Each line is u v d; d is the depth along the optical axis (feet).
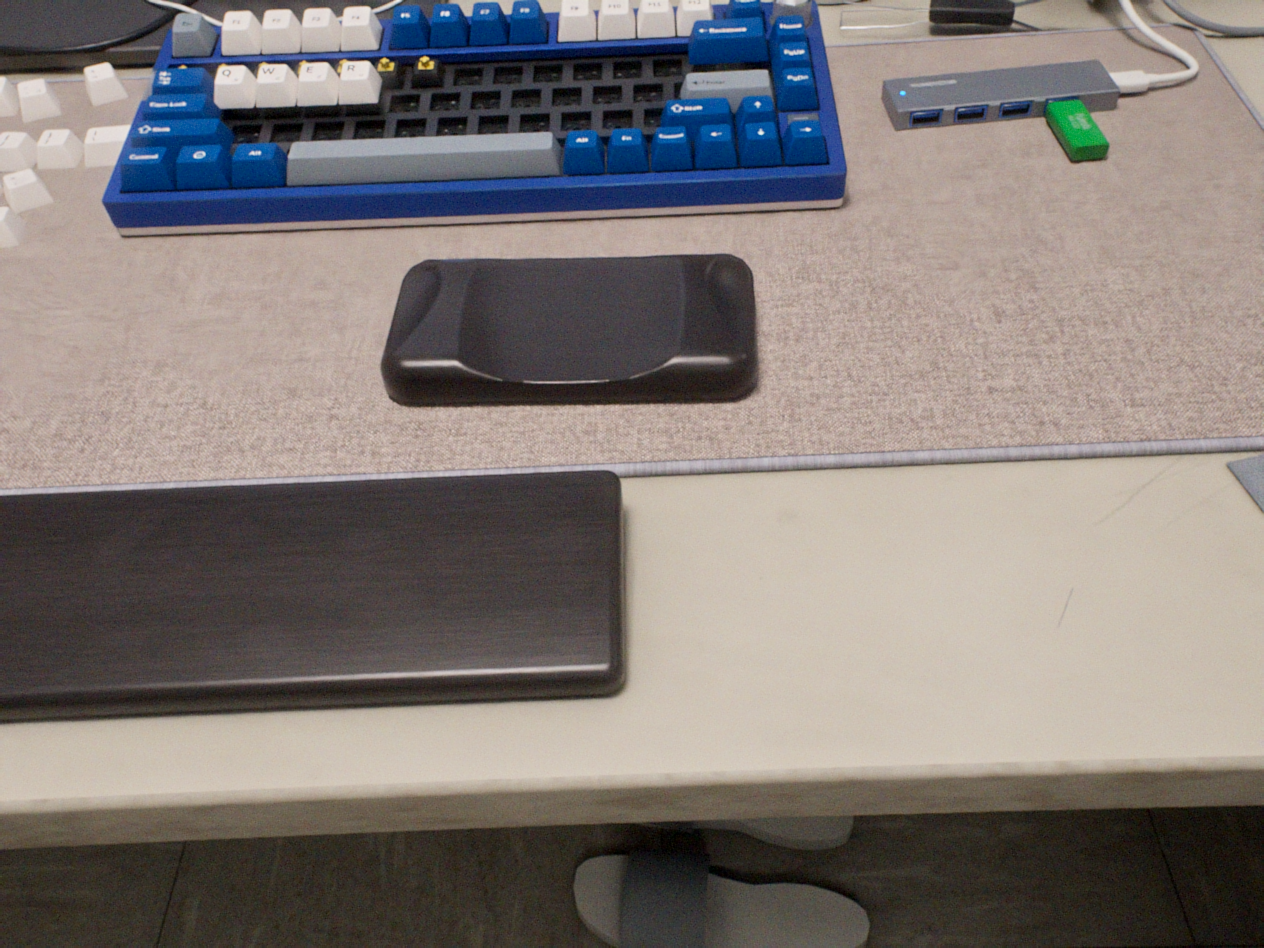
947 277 1.599
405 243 1.712
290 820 1.151
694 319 1.465
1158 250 1.617
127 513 1.297
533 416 1.449
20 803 1.132
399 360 1.440
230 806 1.130
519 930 3.504
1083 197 1.710
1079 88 1.849
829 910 3.435
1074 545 1.284
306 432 1.448
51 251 1.735
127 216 1.716
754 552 1.298
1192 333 1.497
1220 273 1.576
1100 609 1.225
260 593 1.223
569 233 1.711
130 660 1.184
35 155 1.904
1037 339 1.504
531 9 1.887
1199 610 1.219
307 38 1.894
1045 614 1.224
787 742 1.134
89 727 1.184
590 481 1.297
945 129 1.853
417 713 1.176
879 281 1.600
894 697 1.163
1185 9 2.009
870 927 3.463
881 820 3.689
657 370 1.420
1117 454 1.366
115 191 1.714
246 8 2.187
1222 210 1.671
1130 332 1.504
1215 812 3.664
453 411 1.462
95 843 1.176
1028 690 1.162
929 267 1.616
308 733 1.166
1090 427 1.392
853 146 1.833
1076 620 1.217
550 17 1.939
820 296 1.584
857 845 3.636
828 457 1.376
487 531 1.259
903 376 1.468
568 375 1.441
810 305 1.572
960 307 1.554
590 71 1.909
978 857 3.594
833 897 3.461
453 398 1.455
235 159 1.684
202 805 1.129
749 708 1.162
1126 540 1.286
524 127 1.828
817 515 1.331
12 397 1.517
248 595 1.222
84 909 3.618
